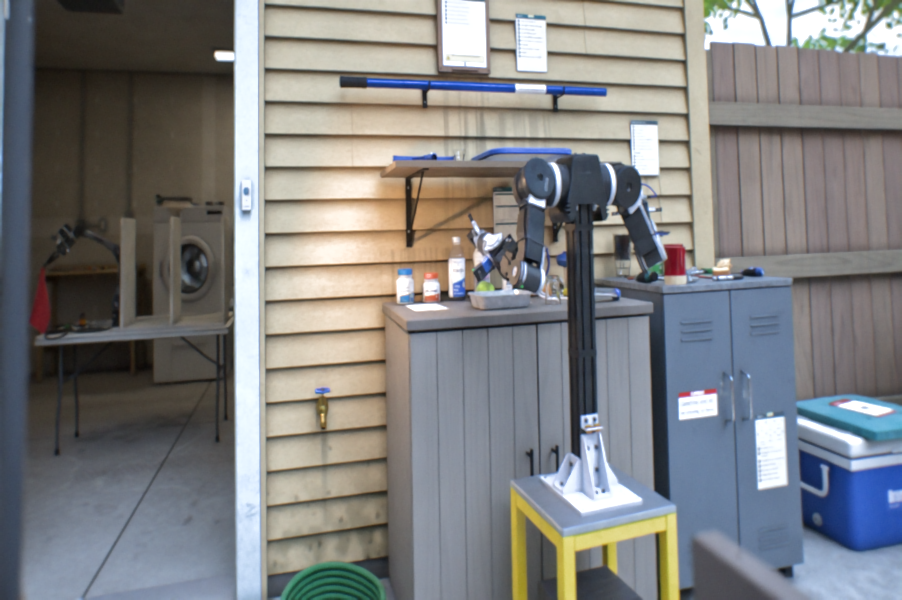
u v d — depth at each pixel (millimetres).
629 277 2446
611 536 1464
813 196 2915
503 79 2479
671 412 2017
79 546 2533
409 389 1791
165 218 5482
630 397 1958
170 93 6429
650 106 2641
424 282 2229
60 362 3711
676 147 2675
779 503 2111
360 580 1986
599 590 1617
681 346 2040
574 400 1645
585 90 2481
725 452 2064
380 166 2310
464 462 1806
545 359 1886
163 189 6361
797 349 2842
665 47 2682
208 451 3654
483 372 1832
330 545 2196
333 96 2281
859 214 2985
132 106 6324
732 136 2809
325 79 2286
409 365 1794
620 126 2600
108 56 5826
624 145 2607
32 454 3679
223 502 2929
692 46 2698
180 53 5816
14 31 541
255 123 2189
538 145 2499
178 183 6403
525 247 1533
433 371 1792
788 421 2140
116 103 6284
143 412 4536
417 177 2318
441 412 1791
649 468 1962
